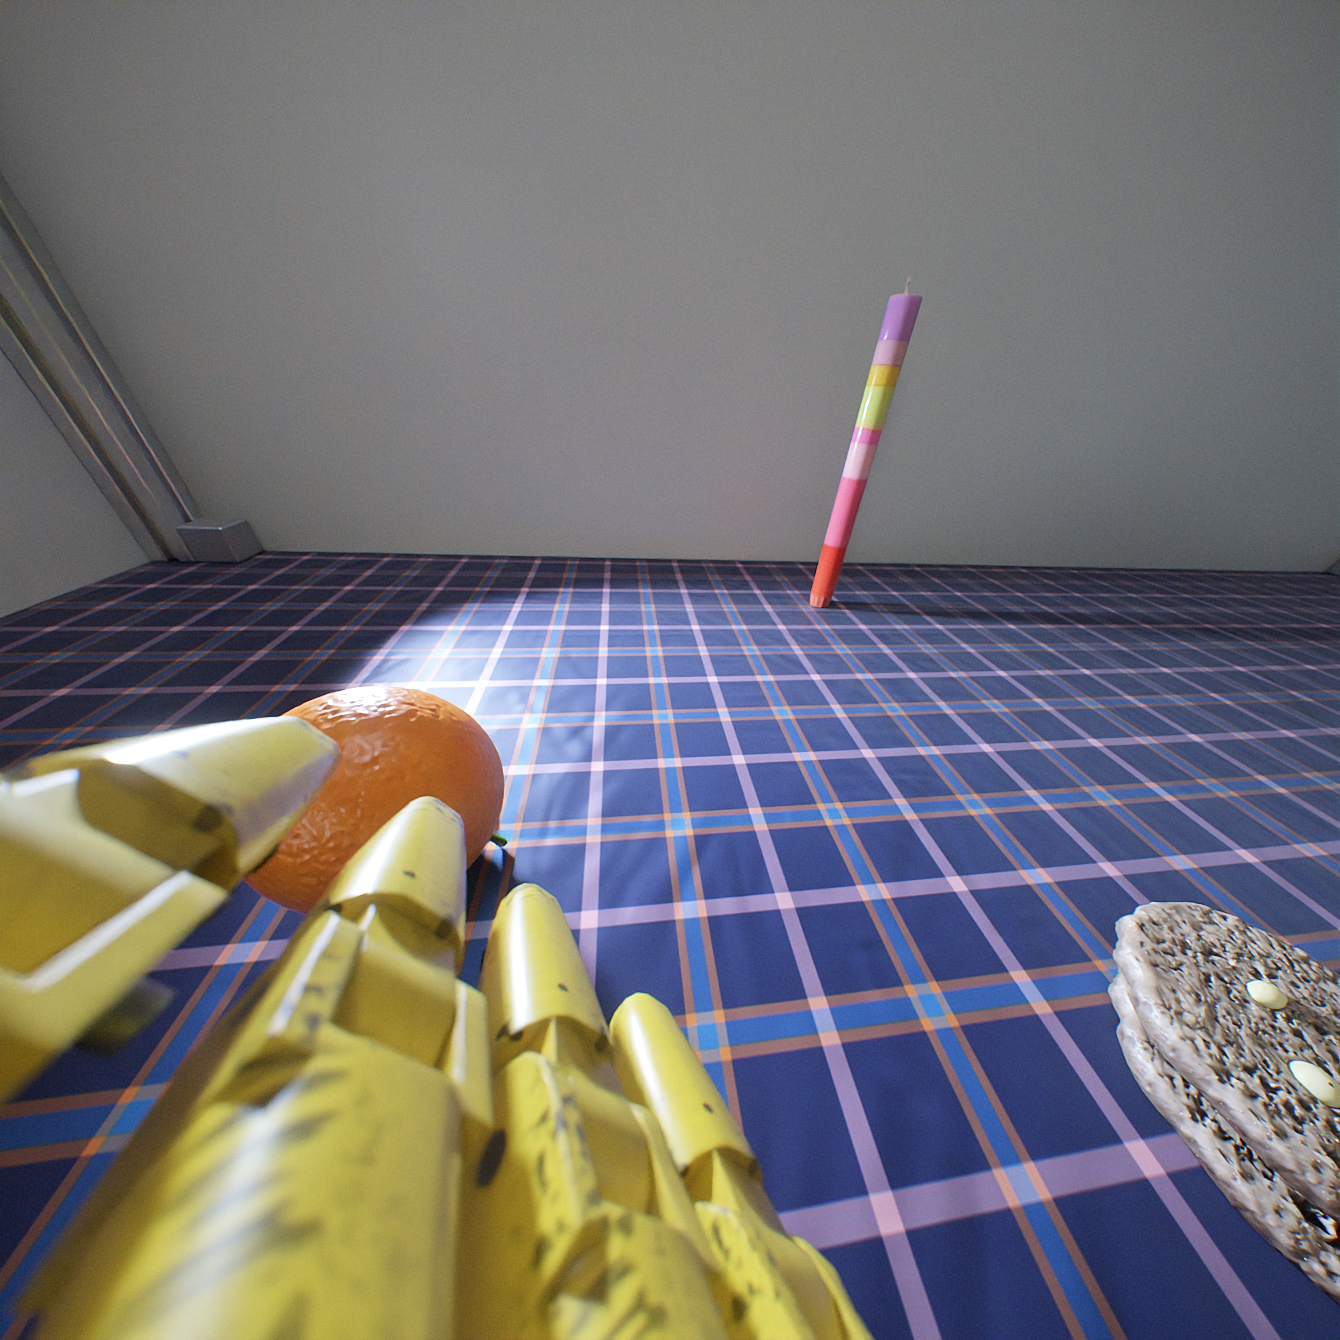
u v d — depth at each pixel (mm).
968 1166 117
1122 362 452
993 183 358
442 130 307
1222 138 359
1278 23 325
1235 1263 106
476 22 282
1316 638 442
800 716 278
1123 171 364
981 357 433
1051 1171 117
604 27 289
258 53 279
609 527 489
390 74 290
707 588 451
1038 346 433
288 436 402
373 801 121
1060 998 152
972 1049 138
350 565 442
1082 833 214
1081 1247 107
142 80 280
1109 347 442
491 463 436
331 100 293
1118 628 431
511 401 407
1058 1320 98
